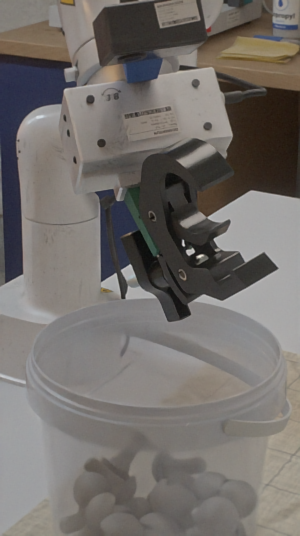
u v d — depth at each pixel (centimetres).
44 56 261.9
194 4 76.5
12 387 120.4
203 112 82.9
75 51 85.2
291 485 103.4
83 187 83.4
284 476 104.8
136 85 82.8
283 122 297.3
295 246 159.7
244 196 179.7
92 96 81.8
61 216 115.1
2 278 369.3
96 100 82.0
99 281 121.1
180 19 76.3
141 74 81.9
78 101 81.8
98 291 121.1
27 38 267.2
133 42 75.6
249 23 288.4
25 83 269.2
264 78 238.3
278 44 254.8
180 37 76.3
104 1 84.0
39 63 265.6
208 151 75.7
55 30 276.9
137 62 80.7
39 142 112.9
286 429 112.8
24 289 121.0
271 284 147.0
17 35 270.5
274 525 97.8
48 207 114.8
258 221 169.0
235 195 277.9
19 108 272.2
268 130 289.1
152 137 81.6
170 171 75.9
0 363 121.4
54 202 114.5
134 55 76.9
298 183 314.1
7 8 340.6
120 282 120.6
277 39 261.9
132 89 82.7
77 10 84.7
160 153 75.9
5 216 284.4
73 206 115.1
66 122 83.4
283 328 134.7
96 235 118.4
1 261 372.3
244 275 75.1
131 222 267.5
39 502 100.8
